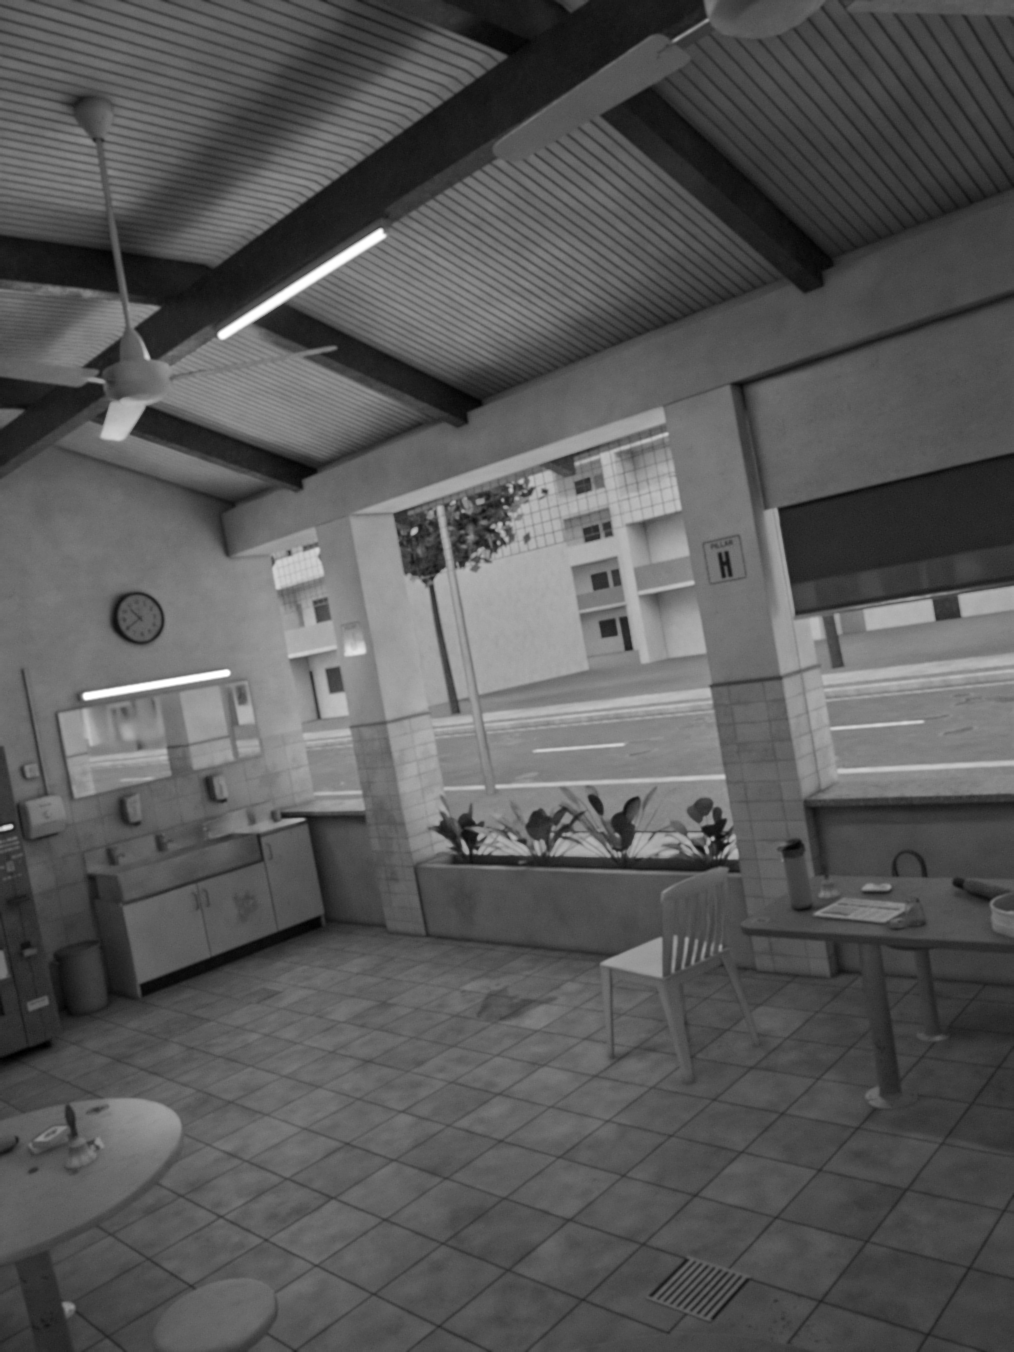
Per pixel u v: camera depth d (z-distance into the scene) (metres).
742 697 5.101
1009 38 3.320
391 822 7.123
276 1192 3.824
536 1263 3.103
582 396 5.511
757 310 4.755
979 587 4.369
